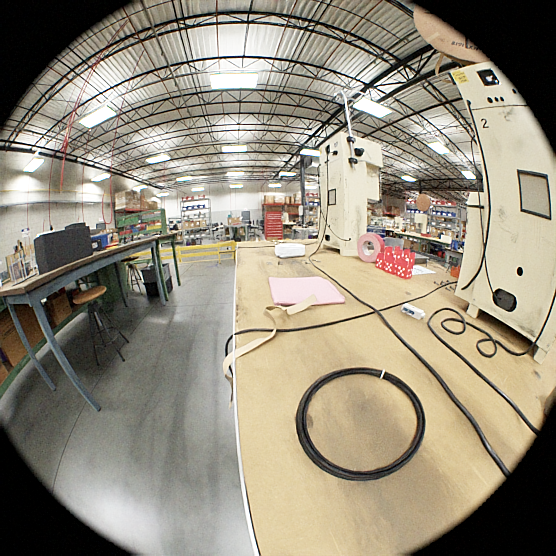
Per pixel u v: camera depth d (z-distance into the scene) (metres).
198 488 0.343
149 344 1.298
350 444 0.116
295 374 0.224
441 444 0.069
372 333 0.297
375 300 0.428
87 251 0.750
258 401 0.182
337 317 0.364
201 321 1.728
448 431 0.079
